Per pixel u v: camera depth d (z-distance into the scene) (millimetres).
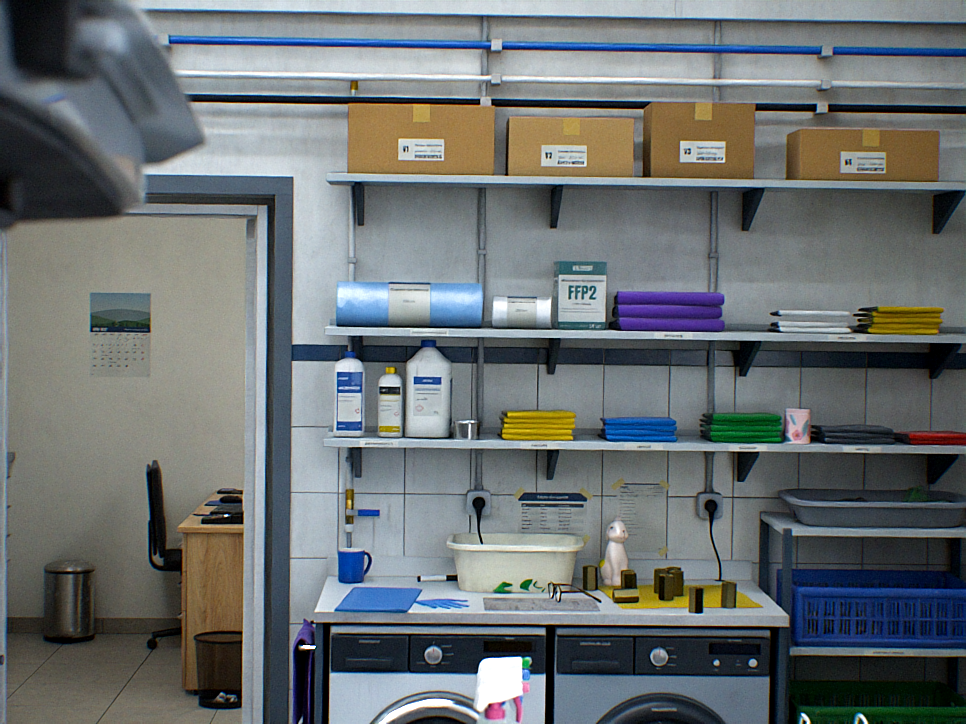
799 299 6124
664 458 6134
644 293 5817
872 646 5752
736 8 6022
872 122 6107
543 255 6099
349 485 6075
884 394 6142
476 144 5764
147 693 8692
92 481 10089
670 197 6101
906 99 6107
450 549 6129
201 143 1648
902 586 6168
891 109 6033
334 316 6091
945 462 5929
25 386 10062
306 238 6080
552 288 6104
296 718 5752
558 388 6117
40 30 1061
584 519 6131
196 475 10101
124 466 10090
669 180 5767
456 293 5839
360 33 6058
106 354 10061
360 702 5540
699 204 6105
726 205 6107
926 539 6164
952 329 6086
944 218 5989
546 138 5780
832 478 6149
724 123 5803
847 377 6137
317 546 6119
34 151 1299
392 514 6121
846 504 5725
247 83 6056
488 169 5768
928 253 6128
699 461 6137
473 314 5837
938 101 6109
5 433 6199
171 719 8191
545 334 5776
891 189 5807
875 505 5729
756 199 5858
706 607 5596
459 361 6106
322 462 6109
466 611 5488
